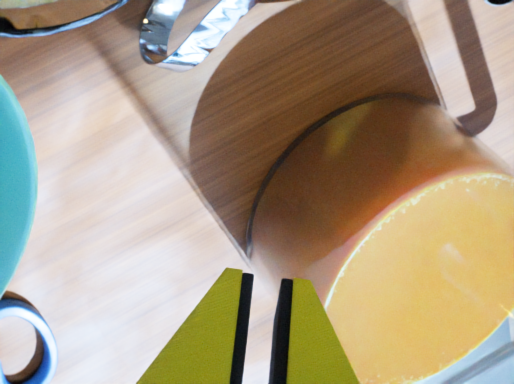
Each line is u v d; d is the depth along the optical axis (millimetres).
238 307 227
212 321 221
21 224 401
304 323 224
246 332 221
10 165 399
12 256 406
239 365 215
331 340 222
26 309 509
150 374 208
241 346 218
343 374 215
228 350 216
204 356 214
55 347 526
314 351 219
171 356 213
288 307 228
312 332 223
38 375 533
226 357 214
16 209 402
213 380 209
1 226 409
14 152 393
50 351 526
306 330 223
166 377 208
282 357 218
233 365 214
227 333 219
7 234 407
